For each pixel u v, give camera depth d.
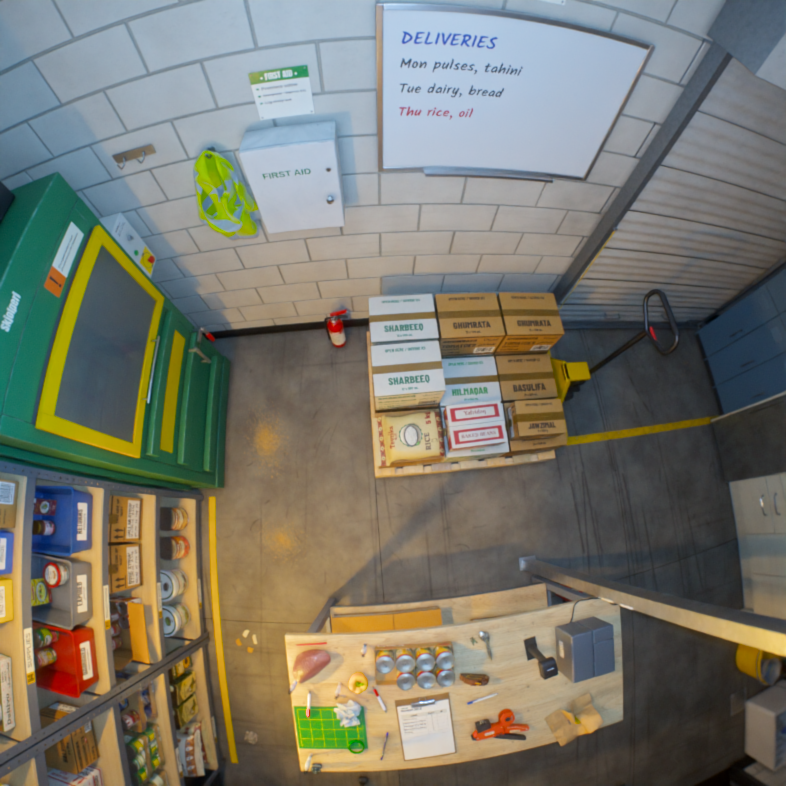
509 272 2.208
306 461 2.407
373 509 2.314
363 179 1.463
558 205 1.637
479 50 0.904
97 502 1.287
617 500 2.336
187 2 0.657
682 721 1.715
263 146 1.111
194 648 1.765
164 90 0.905
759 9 0.505
